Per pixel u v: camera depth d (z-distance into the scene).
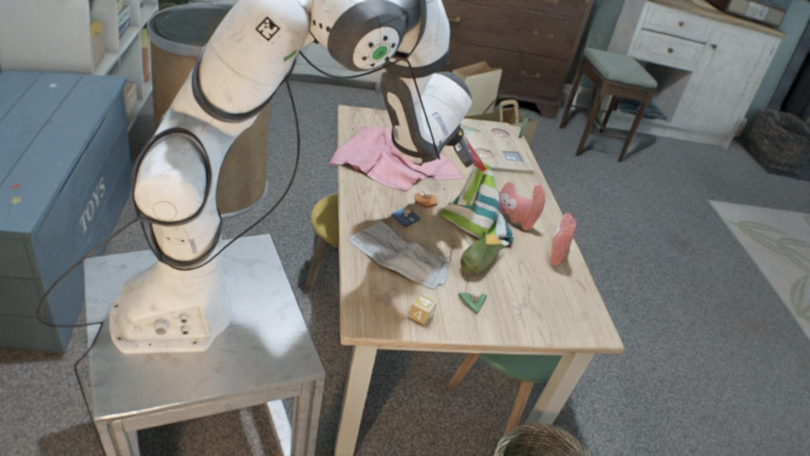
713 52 3.078
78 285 1.604
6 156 1.422
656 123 3.352
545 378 1.428
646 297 2.207
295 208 2.241
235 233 2.068
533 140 3.043
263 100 0.787
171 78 1.772
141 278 0.988
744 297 2.325
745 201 3.005
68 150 1.490
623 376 1.867
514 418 1.553
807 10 3.152
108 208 1.841
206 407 0.956
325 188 2.376
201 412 0.959
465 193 1.394
